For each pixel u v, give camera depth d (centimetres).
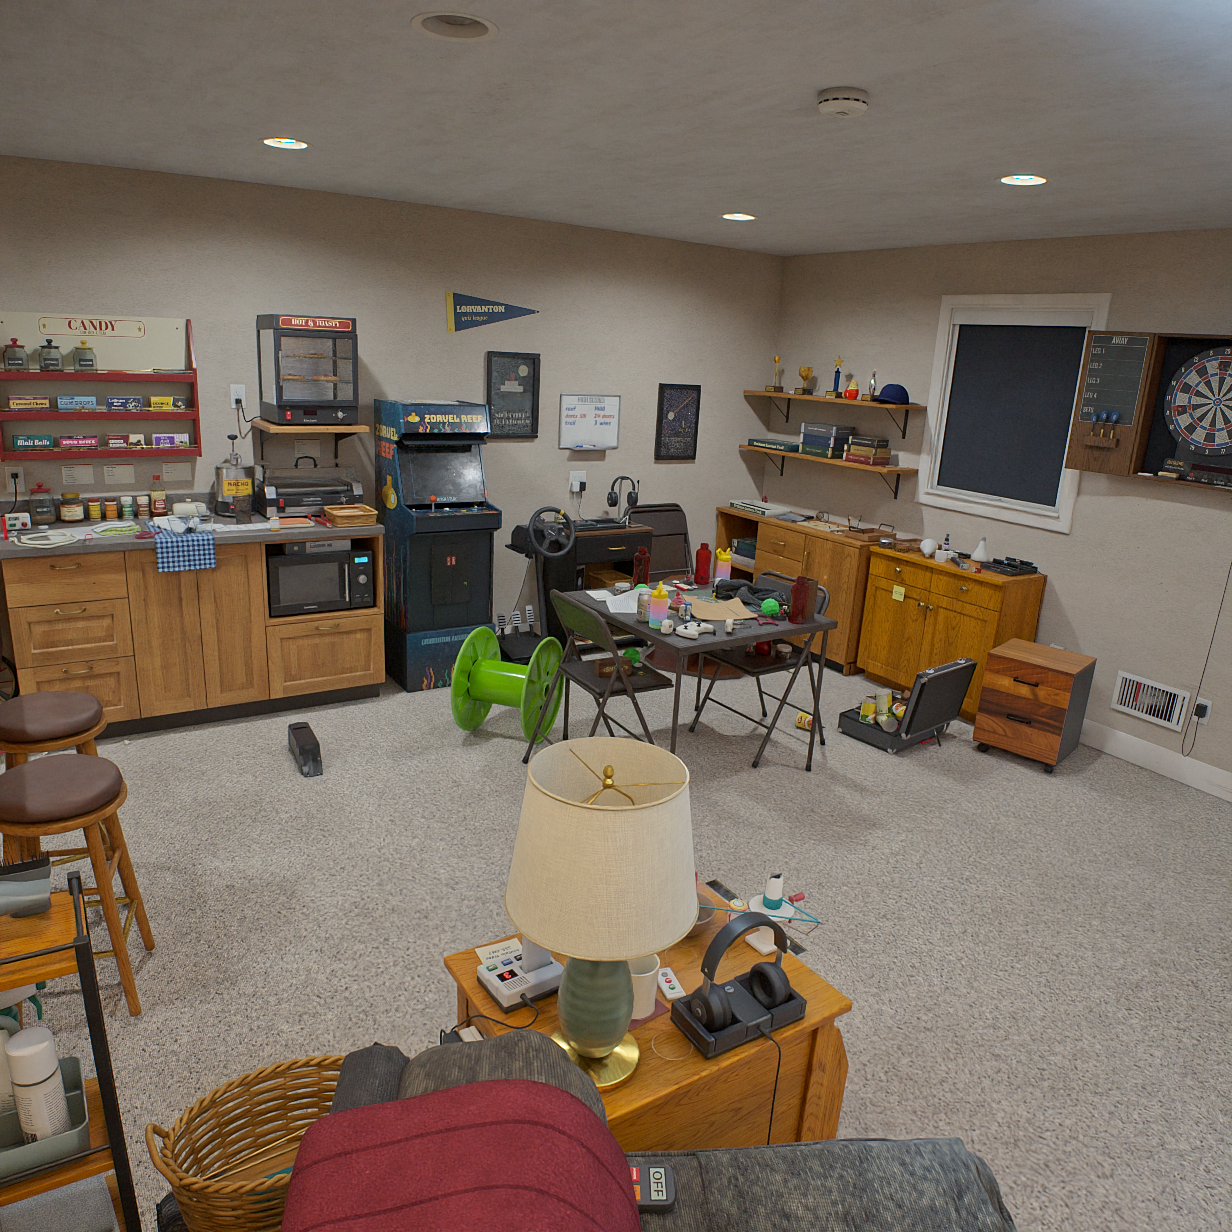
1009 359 467.0
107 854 298.7
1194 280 383.2
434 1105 86.1
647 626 360.0
